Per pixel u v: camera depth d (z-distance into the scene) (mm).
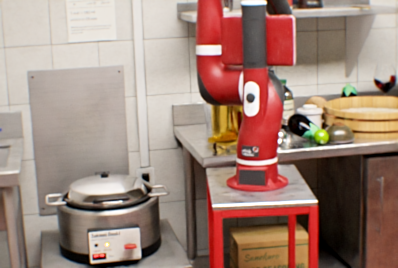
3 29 3165
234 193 2409
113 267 2875
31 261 3400
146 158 3386
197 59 2563
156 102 3365
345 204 3220
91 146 3340
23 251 3299
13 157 2877
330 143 2914
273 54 2411
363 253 3061
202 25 2521
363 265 3070
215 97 2541
